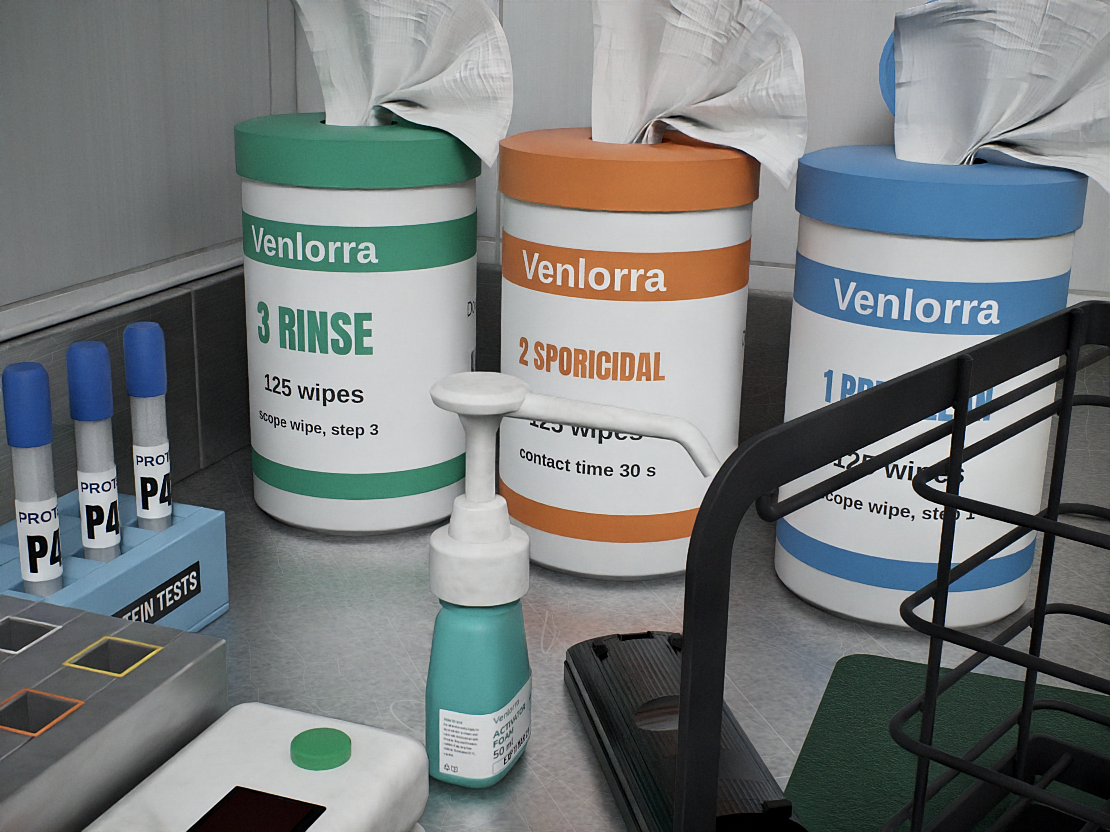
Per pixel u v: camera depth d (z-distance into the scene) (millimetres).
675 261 605
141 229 724
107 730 361
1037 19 571
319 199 643
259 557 665
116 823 348
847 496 597
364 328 660
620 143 655
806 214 592
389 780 373
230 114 786
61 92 656
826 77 741
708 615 272
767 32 600
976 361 342
